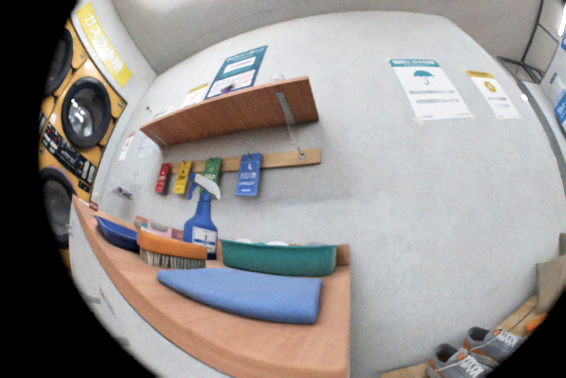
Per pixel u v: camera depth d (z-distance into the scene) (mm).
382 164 547
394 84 721
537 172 364
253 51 1102
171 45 1298
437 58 797
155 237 136
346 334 62
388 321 297
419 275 354
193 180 373
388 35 970
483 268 295
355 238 447
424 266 364
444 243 383
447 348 144
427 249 388
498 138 500
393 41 922
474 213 399
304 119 662
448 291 299
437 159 519
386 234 437
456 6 1042
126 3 565
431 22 1083
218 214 536
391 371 166
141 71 1269
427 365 136
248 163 579
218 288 97
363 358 231
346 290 163
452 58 790
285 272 264
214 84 972
